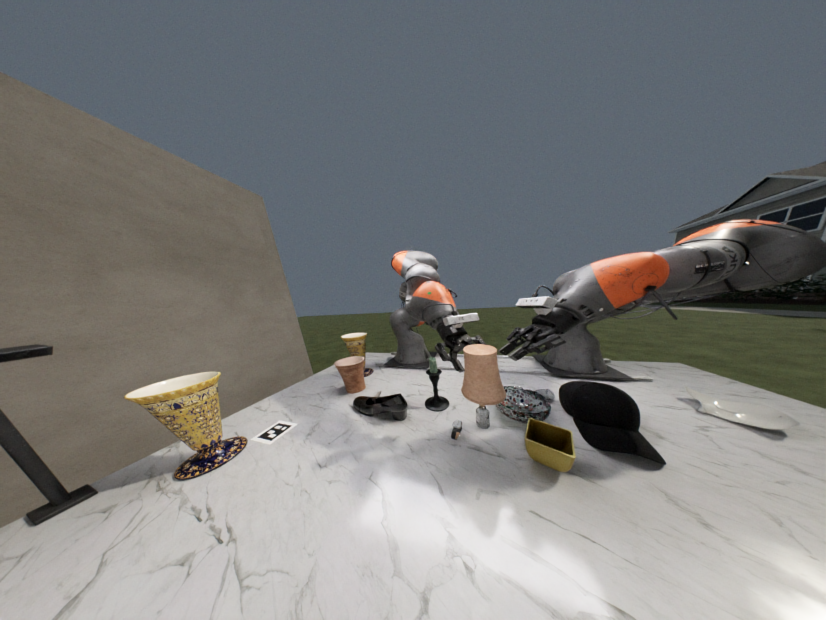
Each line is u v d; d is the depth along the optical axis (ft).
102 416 3.380
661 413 1.706
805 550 0.797
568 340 2.579
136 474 1.410
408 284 2.052
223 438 1.753
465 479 1.206
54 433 2.992
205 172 4.823
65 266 3.119
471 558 0.839
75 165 3.229
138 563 0.896
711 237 1.209
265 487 1.240
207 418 1.415
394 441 1.575
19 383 2.775
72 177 3.201
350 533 0.960
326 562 0.857
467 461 1.337
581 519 0.956
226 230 5.195
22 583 0.852
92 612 0.754
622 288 1.036
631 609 0.679
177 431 1.317
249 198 5.768
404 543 0.906
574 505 1.020
